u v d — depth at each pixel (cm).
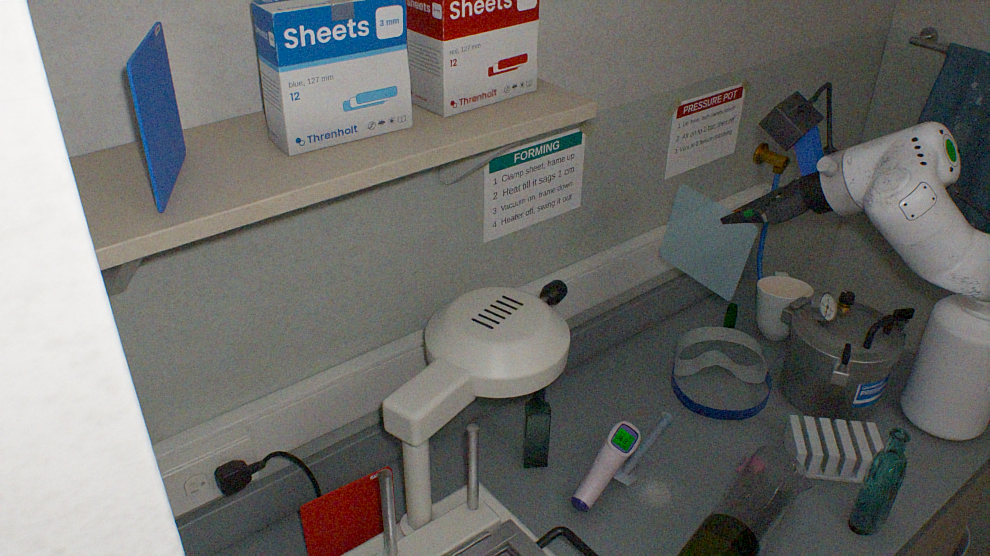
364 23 74.0
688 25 124.4
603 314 142.6
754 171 155.5
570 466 121.8
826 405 128.9
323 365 107.6
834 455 117.0
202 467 95.1
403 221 105.5
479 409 129.8
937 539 133.2
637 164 131.4
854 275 191.1
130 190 69.6
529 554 92.3
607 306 143.6
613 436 117.0
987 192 152.9
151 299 87.7
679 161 137.8
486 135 81.0
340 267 102.3
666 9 119.7
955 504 129.4
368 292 107.0
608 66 117.2
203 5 77.6
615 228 135.1
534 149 114.5
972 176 153.8
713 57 131.9
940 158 82.4
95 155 75.9
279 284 97.5
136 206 67.1
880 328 128.0
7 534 22.0
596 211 130.0
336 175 72.5
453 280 116.2
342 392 107.7
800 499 116.4
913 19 160.6
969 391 120.3
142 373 90.9
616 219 134.2
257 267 94.5
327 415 107.8
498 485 118.4
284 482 109.5
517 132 83.5
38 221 19.0
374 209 101.7
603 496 116.8
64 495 22.6
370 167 74.0
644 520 113.0
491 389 91.1
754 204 100.7
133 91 60.0
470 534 94.2
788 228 174.7
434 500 115.8
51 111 18.2
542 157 116.2
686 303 156.7
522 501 115.8
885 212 79.6
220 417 99.6
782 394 136.2
